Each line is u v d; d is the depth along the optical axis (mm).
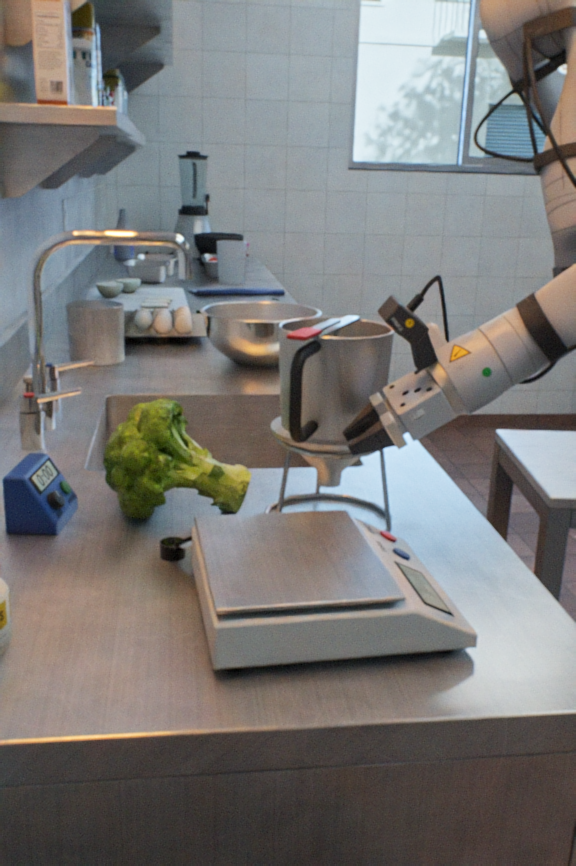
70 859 675
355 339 923
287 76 4003
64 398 1553
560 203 862
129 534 997
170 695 699
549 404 4676
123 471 992
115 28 2653
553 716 694
